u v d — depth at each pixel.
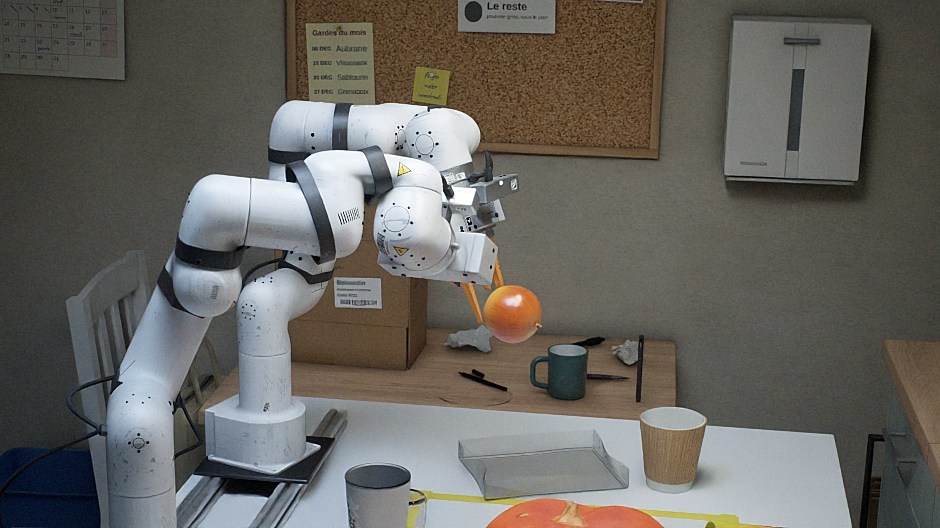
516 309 2.119
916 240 3.354
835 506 2.353
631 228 3.427
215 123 3.484
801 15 3.261
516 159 3.419
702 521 2.292
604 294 3.474
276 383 2.351
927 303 3.387
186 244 1.765
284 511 2.250
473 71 3.369
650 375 3.247
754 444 2.593
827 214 3.364
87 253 3.606
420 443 2.570
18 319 3.672
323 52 3.399
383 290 3.211
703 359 3.485
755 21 3.155
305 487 2.368
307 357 3.280
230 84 3.456
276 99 3.452
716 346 3.473
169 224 3.561
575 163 3.405
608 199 3.416
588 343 3.416
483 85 3.374
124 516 1.835
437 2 3.340
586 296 3.481
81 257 3.610
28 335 3.679
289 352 2.365
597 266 3.459
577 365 3.069
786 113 3.195
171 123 3.497
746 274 3.421
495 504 2.338
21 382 3.714
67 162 3.553
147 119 3.502
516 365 3.294
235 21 3.418
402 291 3.204
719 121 3.341
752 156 3.227
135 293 3.475
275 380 2.349
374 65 3.393
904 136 3.300
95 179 3.555
